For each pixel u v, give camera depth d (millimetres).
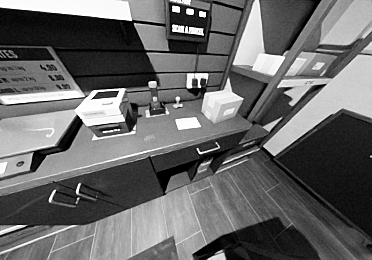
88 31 359
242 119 605
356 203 783
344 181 815
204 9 403
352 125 720
